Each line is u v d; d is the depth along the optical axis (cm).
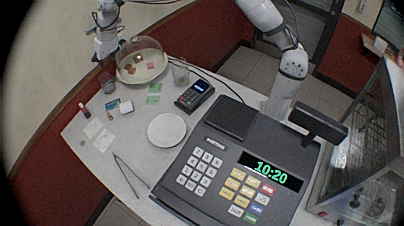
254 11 47.6
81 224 111.2
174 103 83.9
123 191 62.8
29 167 59.8
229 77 223.6
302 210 59.7
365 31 142.8
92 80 84.9
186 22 132.7
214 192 50.0
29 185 60.4
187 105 80.4
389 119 29.1
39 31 44.5
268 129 56.7
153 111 83.2
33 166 62.4
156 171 68.0
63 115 75.1
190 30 142.6
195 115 82.3
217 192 49.9
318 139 76.4
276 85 66.6
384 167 25.1
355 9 133.5
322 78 224.2
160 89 90.4
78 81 76.6
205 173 52.1
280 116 76.8
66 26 56.0
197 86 85.4
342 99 211.6
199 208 48.9
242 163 51.6
